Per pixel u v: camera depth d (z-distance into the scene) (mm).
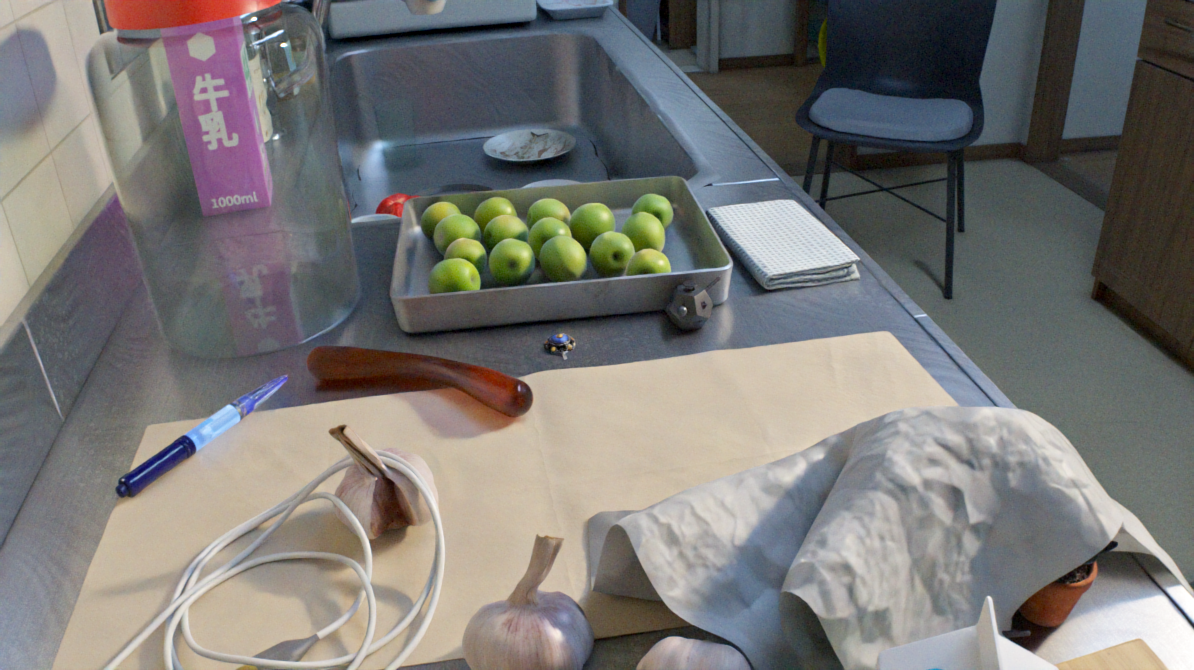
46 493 543
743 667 353
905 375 622
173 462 554
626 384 626
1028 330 2291
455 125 1641
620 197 868
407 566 483
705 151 1026
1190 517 1664
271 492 538
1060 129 3268
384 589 469
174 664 422
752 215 834
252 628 447
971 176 3220
